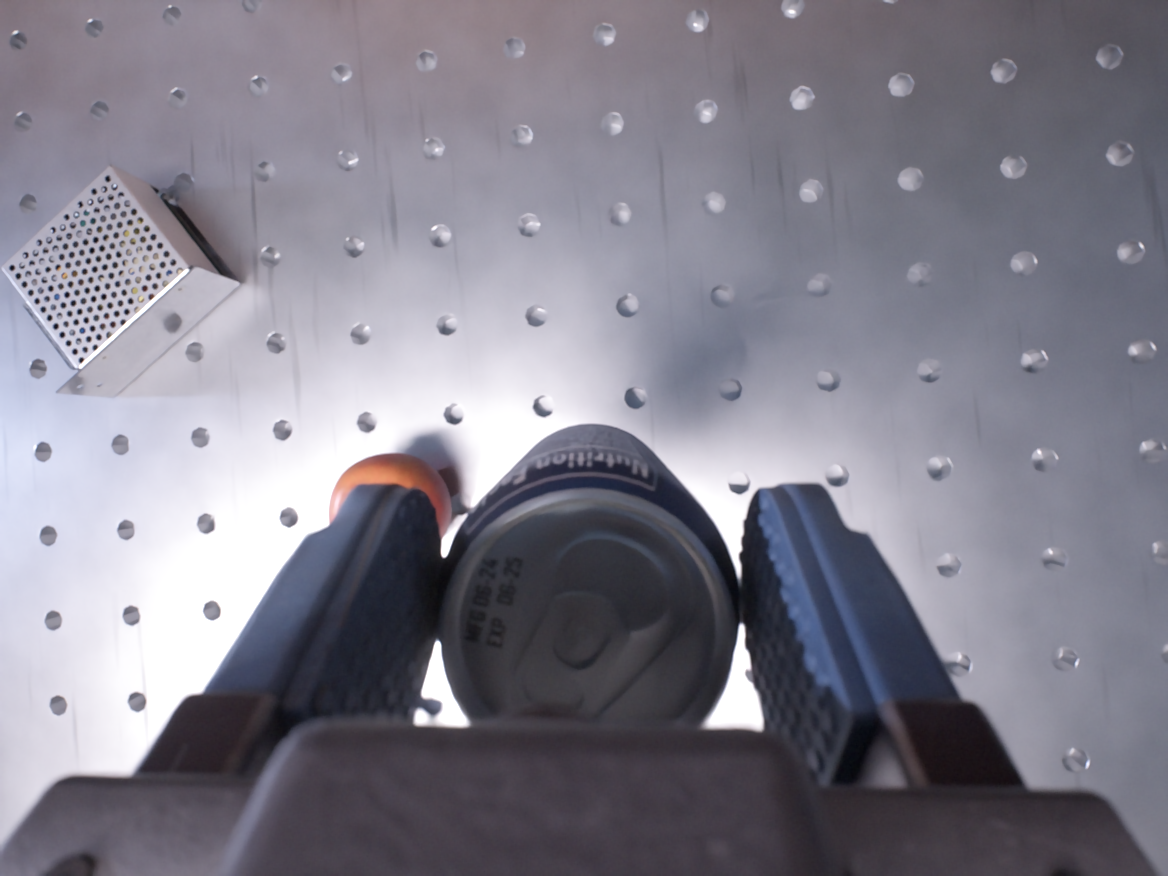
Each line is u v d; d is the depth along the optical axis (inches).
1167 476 11.92
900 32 12.58
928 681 2.68
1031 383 12.20
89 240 12.77
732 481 13.22
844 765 2.77
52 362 14.38
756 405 12.73
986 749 2.37
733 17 12.93
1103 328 12.09
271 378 13.82
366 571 3.36
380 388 13.56
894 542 12.41
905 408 12.44
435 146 13.90
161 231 12.62
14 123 14.61
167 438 14.05
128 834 1.99
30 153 14.54
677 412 12.89
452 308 13.43
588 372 13.10
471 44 13.50
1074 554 12.07
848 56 12.68
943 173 12.45
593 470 4.28
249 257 13.93
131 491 14.11
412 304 13.52
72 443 14.29
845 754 2.72
